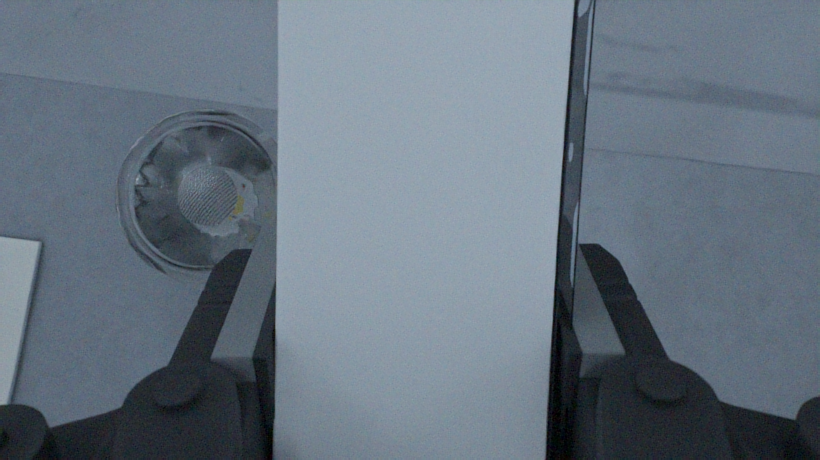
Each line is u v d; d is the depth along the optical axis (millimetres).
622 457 65
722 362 223
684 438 67
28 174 243
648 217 228
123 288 237
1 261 239
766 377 221
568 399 84
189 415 71
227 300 97
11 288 238
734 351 223
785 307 223
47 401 236
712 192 227
